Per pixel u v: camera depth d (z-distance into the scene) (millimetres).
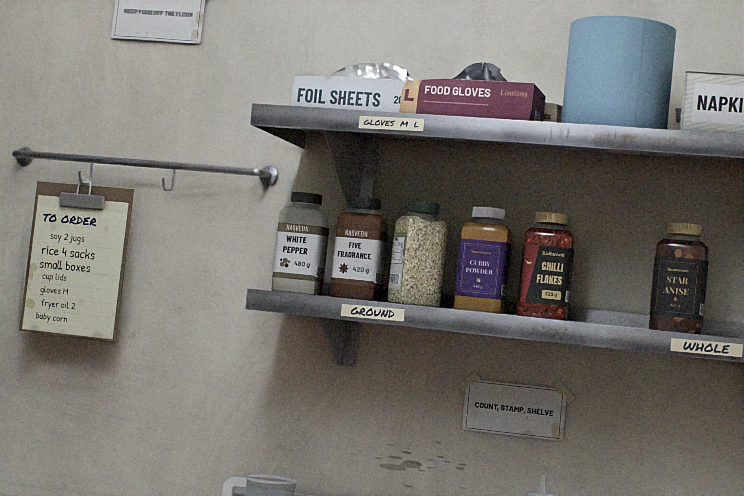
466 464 2708
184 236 2903
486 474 2696
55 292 2888
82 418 2934
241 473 2830
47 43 3024
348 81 2643
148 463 2886
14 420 2976
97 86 2984
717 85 2356
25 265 2997
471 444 2708
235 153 2887
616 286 2657
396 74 2687
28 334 2982
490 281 2559
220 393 2855
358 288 2625
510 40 2749
